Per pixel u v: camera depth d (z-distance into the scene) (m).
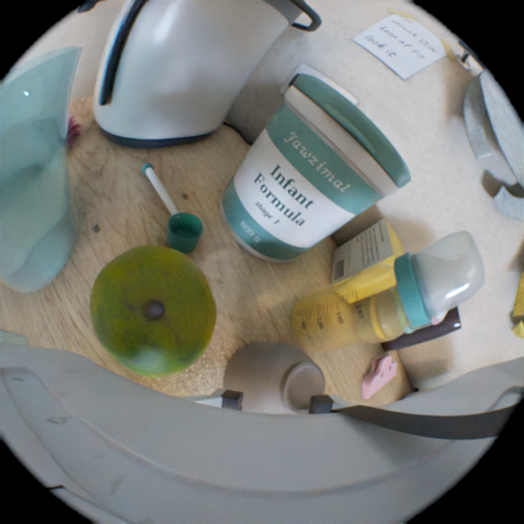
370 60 0.124
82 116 0.159
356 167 0.102
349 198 0.125
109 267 0.083
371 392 0.187
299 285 0.219
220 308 0.161
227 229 0.202
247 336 0.162
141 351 0.071
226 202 0.194
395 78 0.120
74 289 0.104
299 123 0.105
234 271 0.184
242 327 0.163
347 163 0.102
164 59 0.093
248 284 0.186
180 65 0.107
